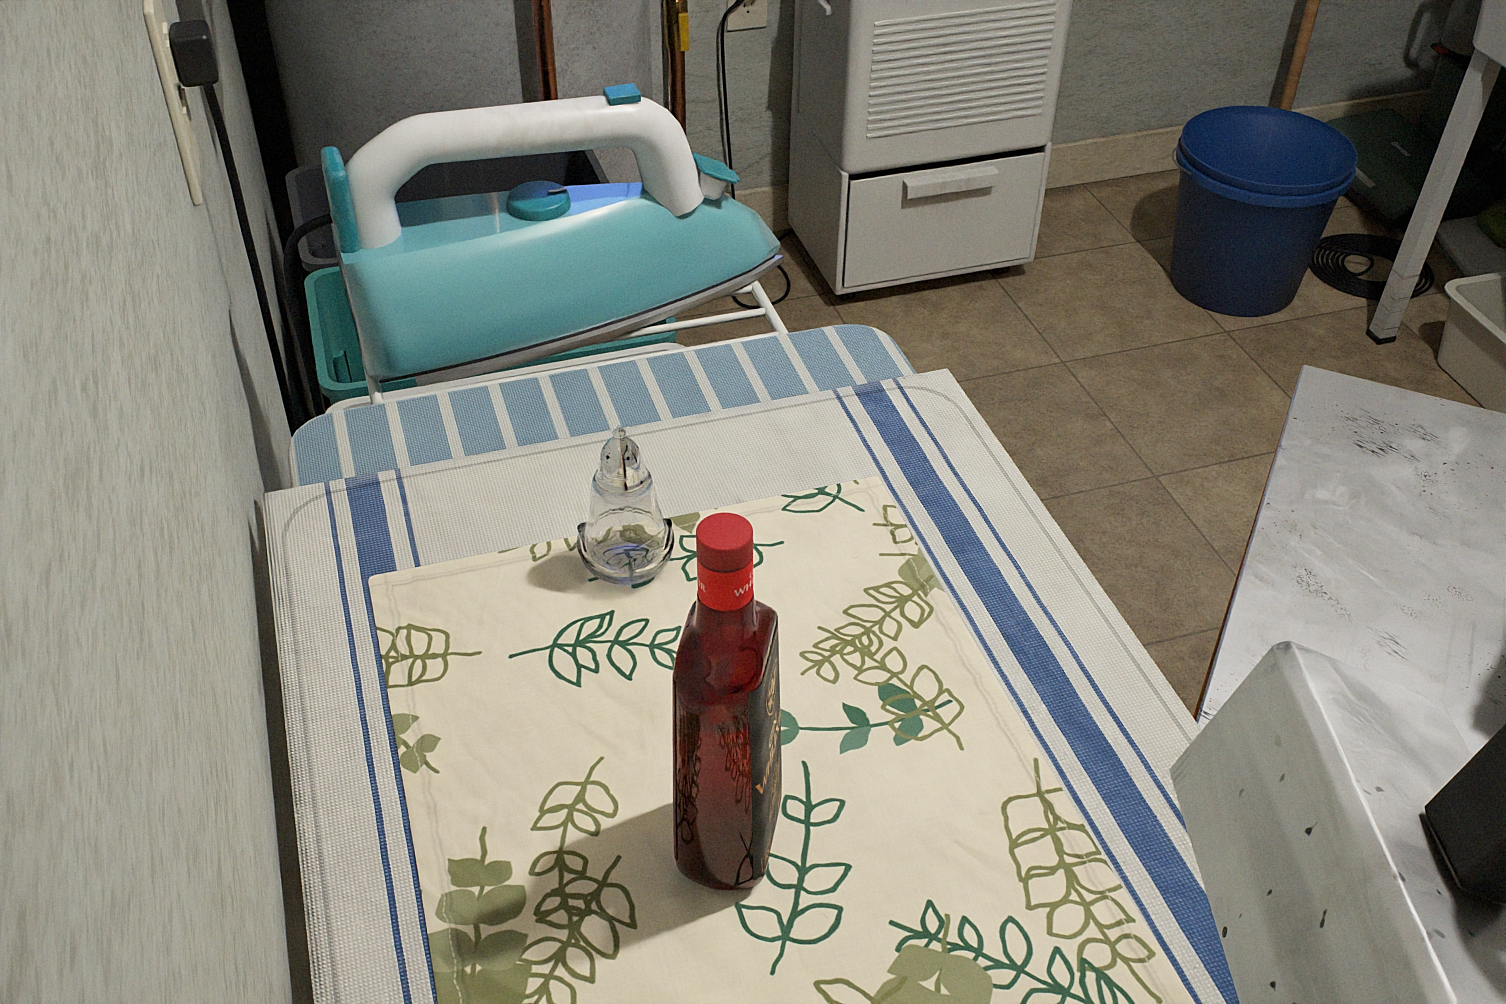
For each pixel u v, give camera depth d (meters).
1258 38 2.821
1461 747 0.173
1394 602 0.880
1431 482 0.964
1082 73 2.751
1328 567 0.902
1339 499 0.950
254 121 2.069
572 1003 0.575
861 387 0.878
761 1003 0.576
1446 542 0.920
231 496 0.744
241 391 0.934
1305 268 2.526
